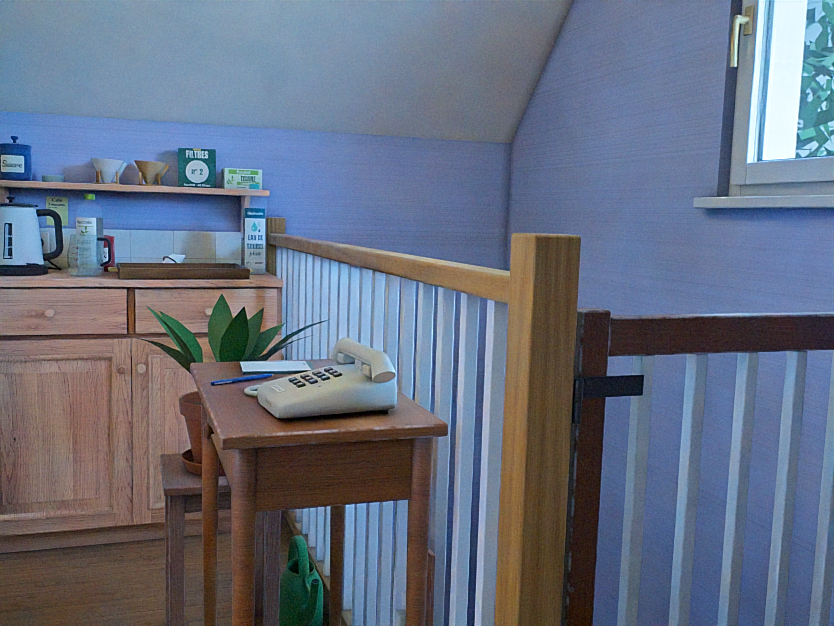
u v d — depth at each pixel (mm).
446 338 1437
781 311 2015
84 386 2568
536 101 3210
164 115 2964
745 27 2128
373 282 1828
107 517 2636
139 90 2861
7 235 2549
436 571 1484
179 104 2940
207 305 2658
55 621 2171
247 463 1250
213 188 2913
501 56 3067
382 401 1363
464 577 1385
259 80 2931
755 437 2102
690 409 1197
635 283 2594
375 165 3254
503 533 1147
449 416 1457
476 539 3594
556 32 3033
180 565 1926
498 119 3310
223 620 2203
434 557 1430
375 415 1371
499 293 1165
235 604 1278
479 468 3558
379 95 3092
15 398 2509
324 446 1297
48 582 2394
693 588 2340
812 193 1967
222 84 2912
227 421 1303
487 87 3169
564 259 1071
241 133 3075
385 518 1783
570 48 2961
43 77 2746
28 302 2488
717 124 2227
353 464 1316
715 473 2247
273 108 3039
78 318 2538
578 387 1099
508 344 1127
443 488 1470
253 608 1290
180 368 2656
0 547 2581
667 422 2446
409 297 1630
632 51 2598
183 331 2112
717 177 2229
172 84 2870
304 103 3050
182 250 3041
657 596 2500
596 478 1146
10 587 2356
